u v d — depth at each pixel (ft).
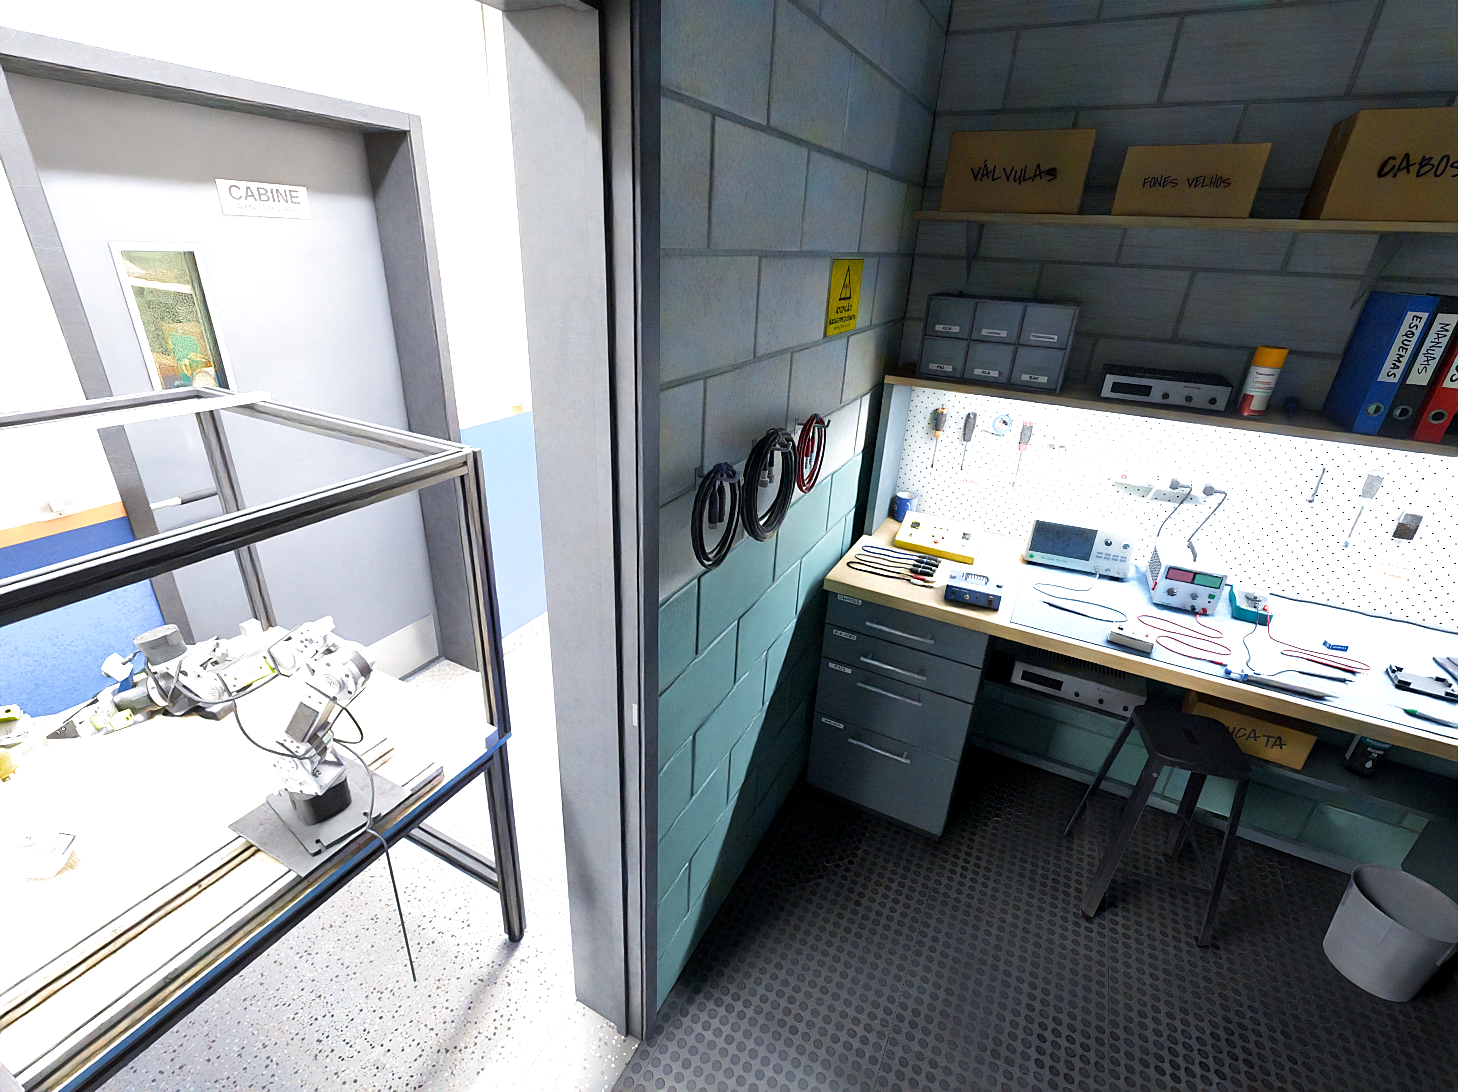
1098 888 6.580
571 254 3.220
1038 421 7.304
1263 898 7.024
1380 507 6.227
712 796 5.674
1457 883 6.353
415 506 9.128
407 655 9.590
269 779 4.779
